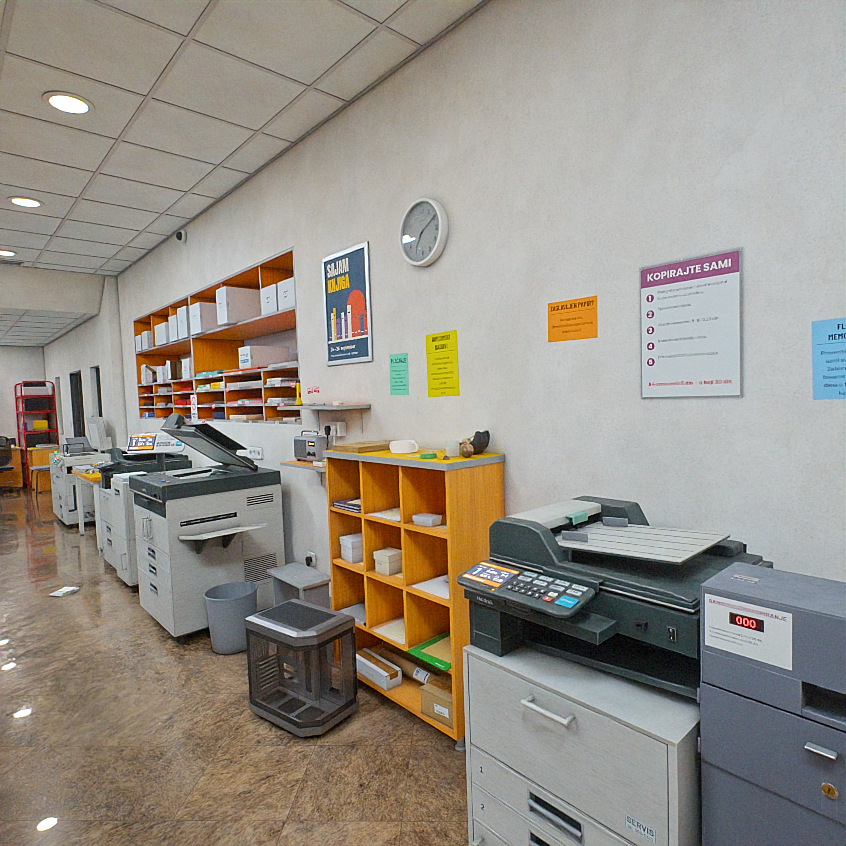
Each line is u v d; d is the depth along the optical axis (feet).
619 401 6.198
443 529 7.150
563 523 5.186
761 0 4.933
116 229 16.073
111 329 21.752
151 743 7.586
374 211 9.299
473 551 7.120
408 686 8.208
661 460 5.881
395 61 8.451
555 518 5.104
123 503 13.382
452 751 7.197
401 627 8.308
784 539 5.067
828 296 4.705
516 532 4.937
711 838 3.655
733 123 5.163
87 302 22.168
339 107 9.736
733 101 5.152
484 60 7.331
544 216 6.784
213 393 16.560
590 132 6.255
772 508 5.124
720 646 3.533
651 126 5.736
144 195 13.528
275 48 8.038
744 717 3.441
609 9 5.995
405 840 5.785
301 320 11.337
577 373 6.578
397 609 8.708
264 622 7.888
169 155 11.391
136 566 13.553
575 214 6.463
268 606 11.733
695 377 5.542
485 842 4.971
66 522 20.929
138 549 11.986
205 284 15.070
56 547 18.359
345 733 7.661
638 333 5.982
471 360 7.851
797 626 3.205
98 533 17.734
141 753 7.376
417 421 8.814
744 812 3.489
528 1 6.760
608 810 3.995
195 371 16.189
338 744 7.423
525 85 6.871
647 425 5.972
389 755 7.160
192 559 10.633
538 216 6.850
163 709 8.419
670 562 4.087
